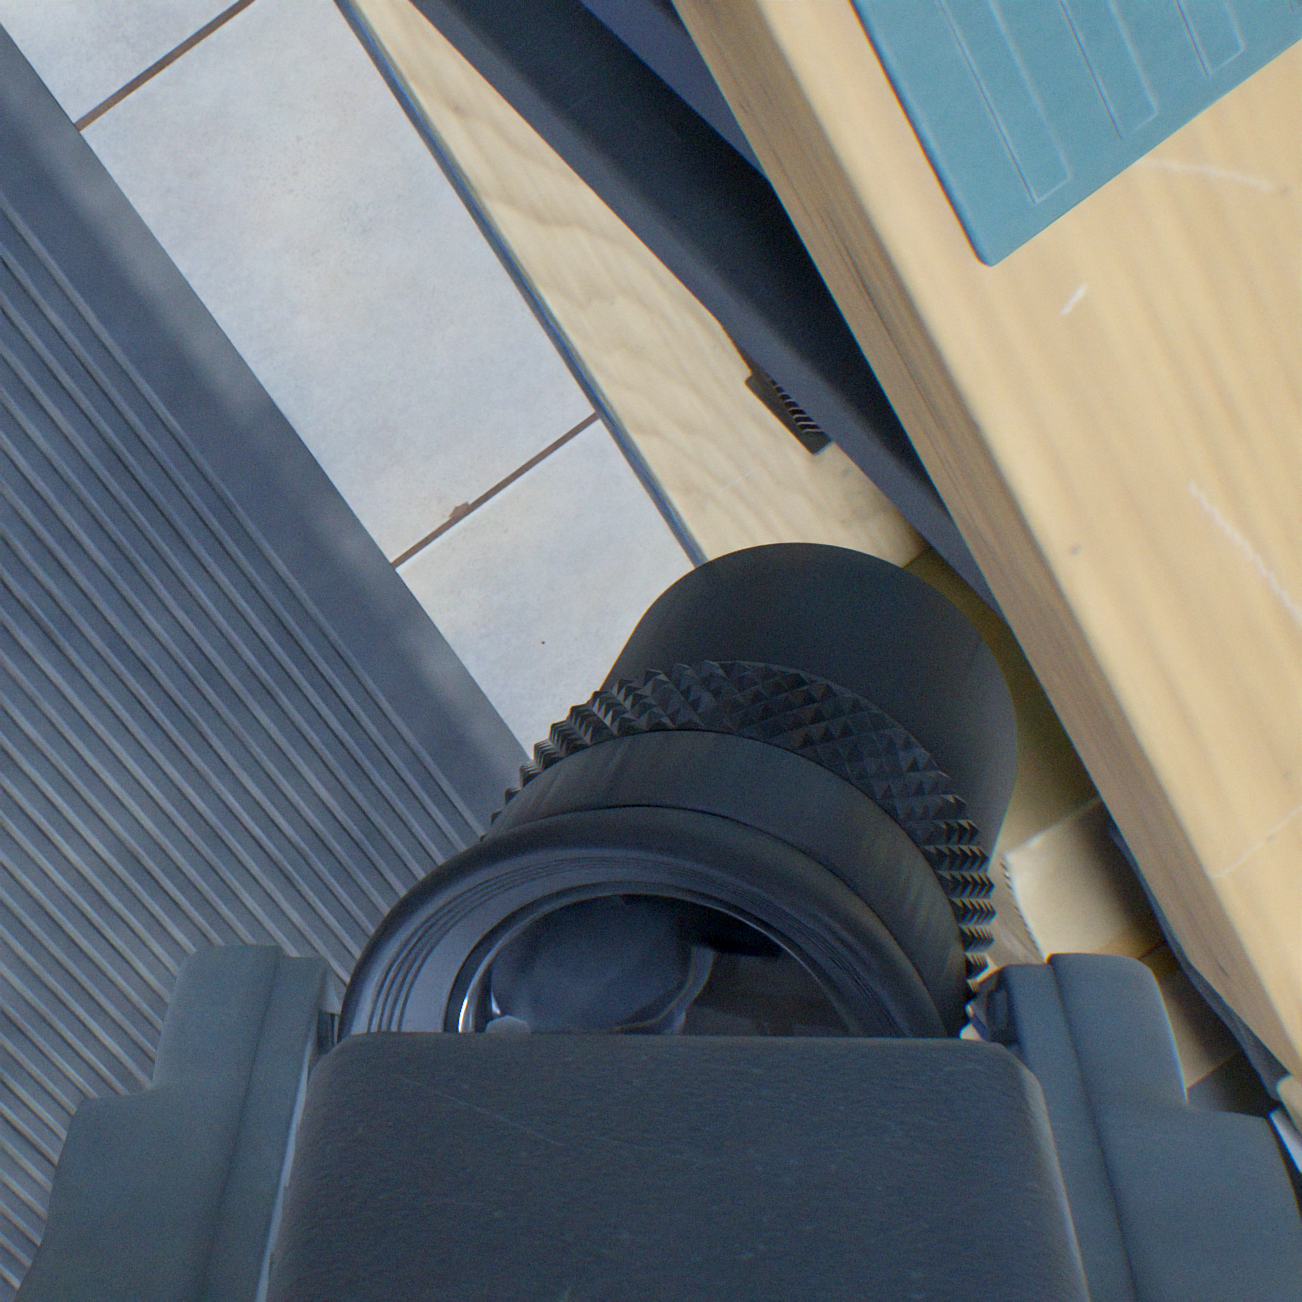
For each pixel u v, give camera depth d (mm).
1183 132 396
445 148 1221
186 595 1548
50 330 1439
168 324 1461
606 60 865
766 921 221
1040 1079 222
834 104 374
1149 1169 208
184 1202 211
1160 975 1380
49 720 1561
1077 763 1317
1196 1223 202
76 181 1404
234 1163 217
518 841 220
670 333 1297
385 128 1449
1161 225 403
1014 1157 140
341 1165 143
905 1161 140
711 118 696
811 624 254
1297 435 433
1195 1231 201
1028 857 1312
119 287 1440
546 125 890
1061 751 1323
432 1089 148
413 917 225
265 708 1605
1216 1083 1555
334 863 1680
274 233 1459
